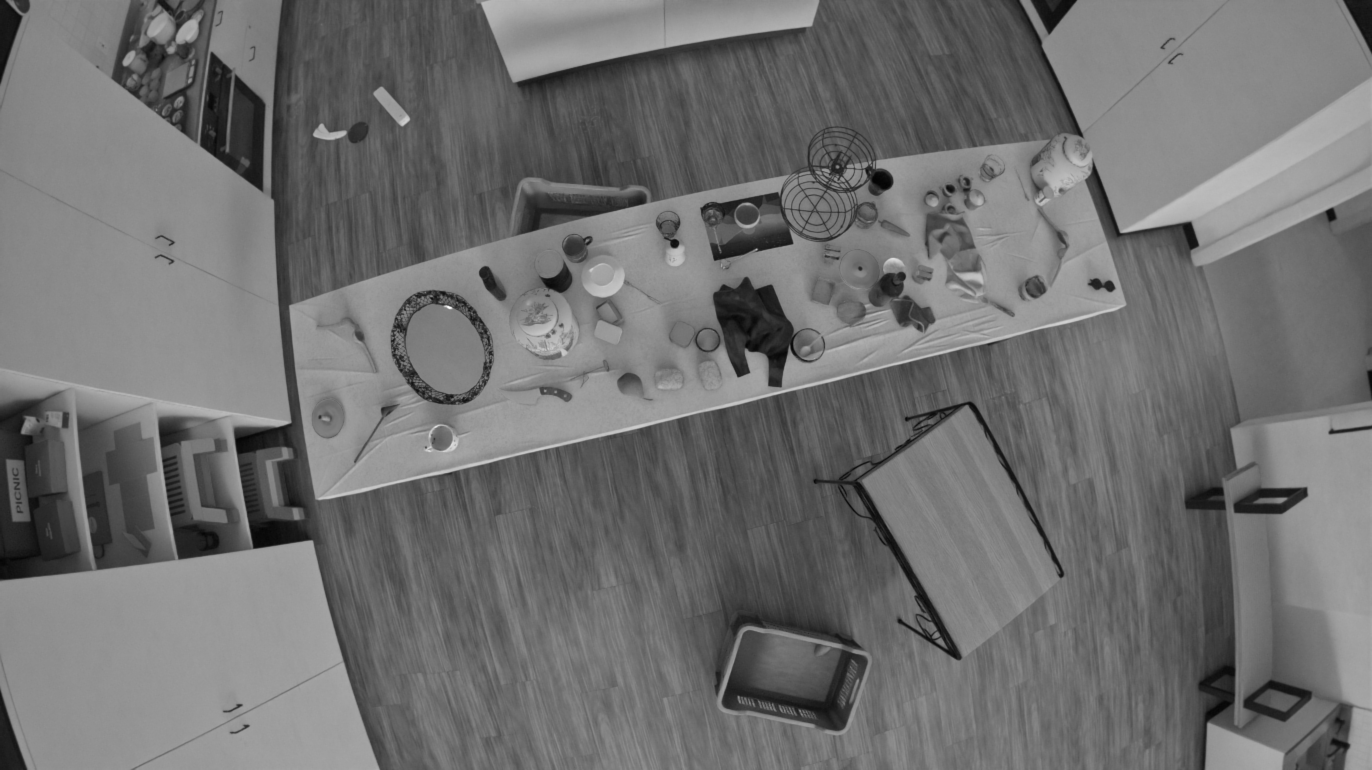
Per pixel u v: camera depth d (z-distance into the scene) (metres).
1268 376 3.198
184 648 1.762
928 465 2.364
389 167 3.272
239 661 2.063
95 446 1.937
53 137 1.385
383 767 2.915
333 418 2.350
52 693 1.068
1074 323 3.212
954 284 2.423
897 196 2.478
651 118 3.307
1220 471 3.127
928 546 2.331
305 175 3.269
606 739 2.960
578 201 3.252
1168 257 3.270
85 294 1.591
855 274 2.371
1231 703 2.873
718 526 3.084
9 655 0.952
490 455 2.351
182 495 2.136
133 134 1.876
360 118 3.308
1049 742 2.954
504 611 3.027
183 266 2.238
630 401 2.380
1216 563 3.064
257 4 2.975
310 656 2.599
